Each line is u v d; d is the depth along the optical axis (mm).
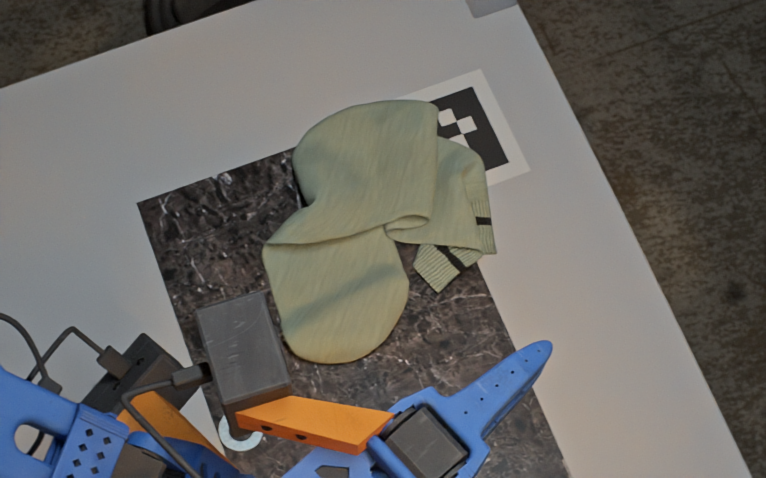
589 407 968
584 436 960
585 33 1949
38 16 1976
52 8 1981
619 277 1005
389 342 988
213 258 1015
